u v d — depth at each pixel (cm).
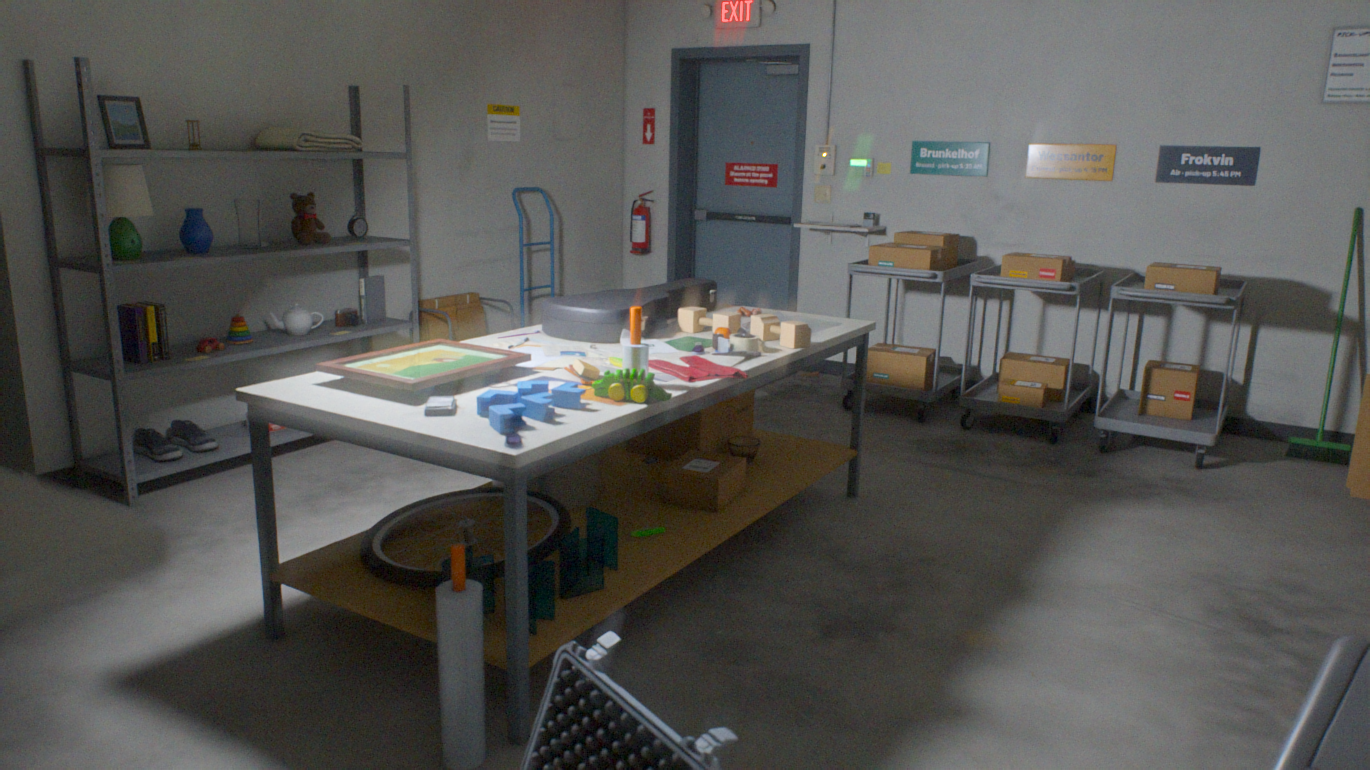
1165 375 521.7
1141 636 315.0
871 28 613.4
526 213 644.9
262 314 489.0
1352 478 426.8
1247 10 509.4
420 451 250.3
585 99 680.0
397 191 550.6
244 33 459.8
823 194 649.8
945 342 625.6
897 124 615.9
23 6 381.0
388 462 467.1
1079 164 564.4
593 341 359.3
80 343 416.8
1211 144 528.9
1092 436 538.6
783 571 357.0
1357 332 510.2
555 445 241.5
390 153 492.0
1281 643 312.7
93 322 420.1
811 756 248.6
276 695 270.1
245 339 456.2
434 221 577.3
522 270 616.5
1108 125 553.4
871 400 604.9
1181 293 473.8
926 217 617.2
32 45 385.5
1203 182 533.6
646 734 167.5
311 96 495.1
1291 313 524.0
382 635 304.1
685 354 344.1
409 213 507.5
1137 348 567.0
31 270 396.6
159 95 430.3
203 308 461.9
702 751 157.6
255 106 469.8
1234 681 289.3
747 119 696.5
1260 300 530.4
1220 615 330.9
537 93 637.4
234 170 465.3
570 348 345.1
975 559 371.6
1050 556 376.1
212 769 238.0
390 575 287.0
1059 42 558.7
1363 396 429.4
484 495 339.6
